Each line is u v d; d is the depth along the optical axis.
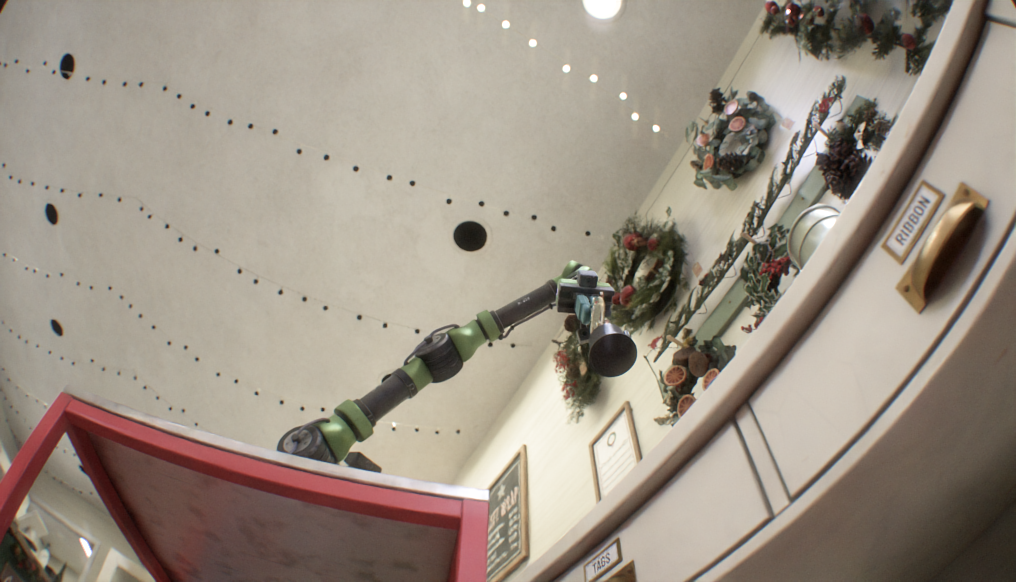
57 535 4.450
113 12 1.598
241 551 0.595
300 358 2.591
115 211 2.136
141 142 1.960
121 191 2.081
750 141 1.519
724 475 0.408
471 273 2.335
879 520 0.333
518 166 2.084
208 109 1.911
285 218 2.191
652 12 1.743
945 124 0.281
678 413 1.207
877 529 0.341
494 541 2.073
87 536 3.418
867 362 0.310
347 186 2.121
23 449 0.361
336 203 2.160
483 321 1.001
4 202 2.042
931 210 0.284
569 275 0.978
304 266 2.316
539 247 2.269
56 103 1.786
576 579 0.536
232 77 1.846
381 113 1.964
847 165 0.912
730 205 1.513
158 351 2.600
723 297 1.350
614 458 1.552
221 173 2.069
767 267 1.123
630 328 1.746
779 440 0.366
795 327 0.390
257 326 2.492
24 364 2.746
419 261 2.304
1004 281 0.211
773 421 0.382
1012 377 0.255
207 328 2.505
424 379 0.942
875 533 0.345
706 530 0.395
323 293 2.390
